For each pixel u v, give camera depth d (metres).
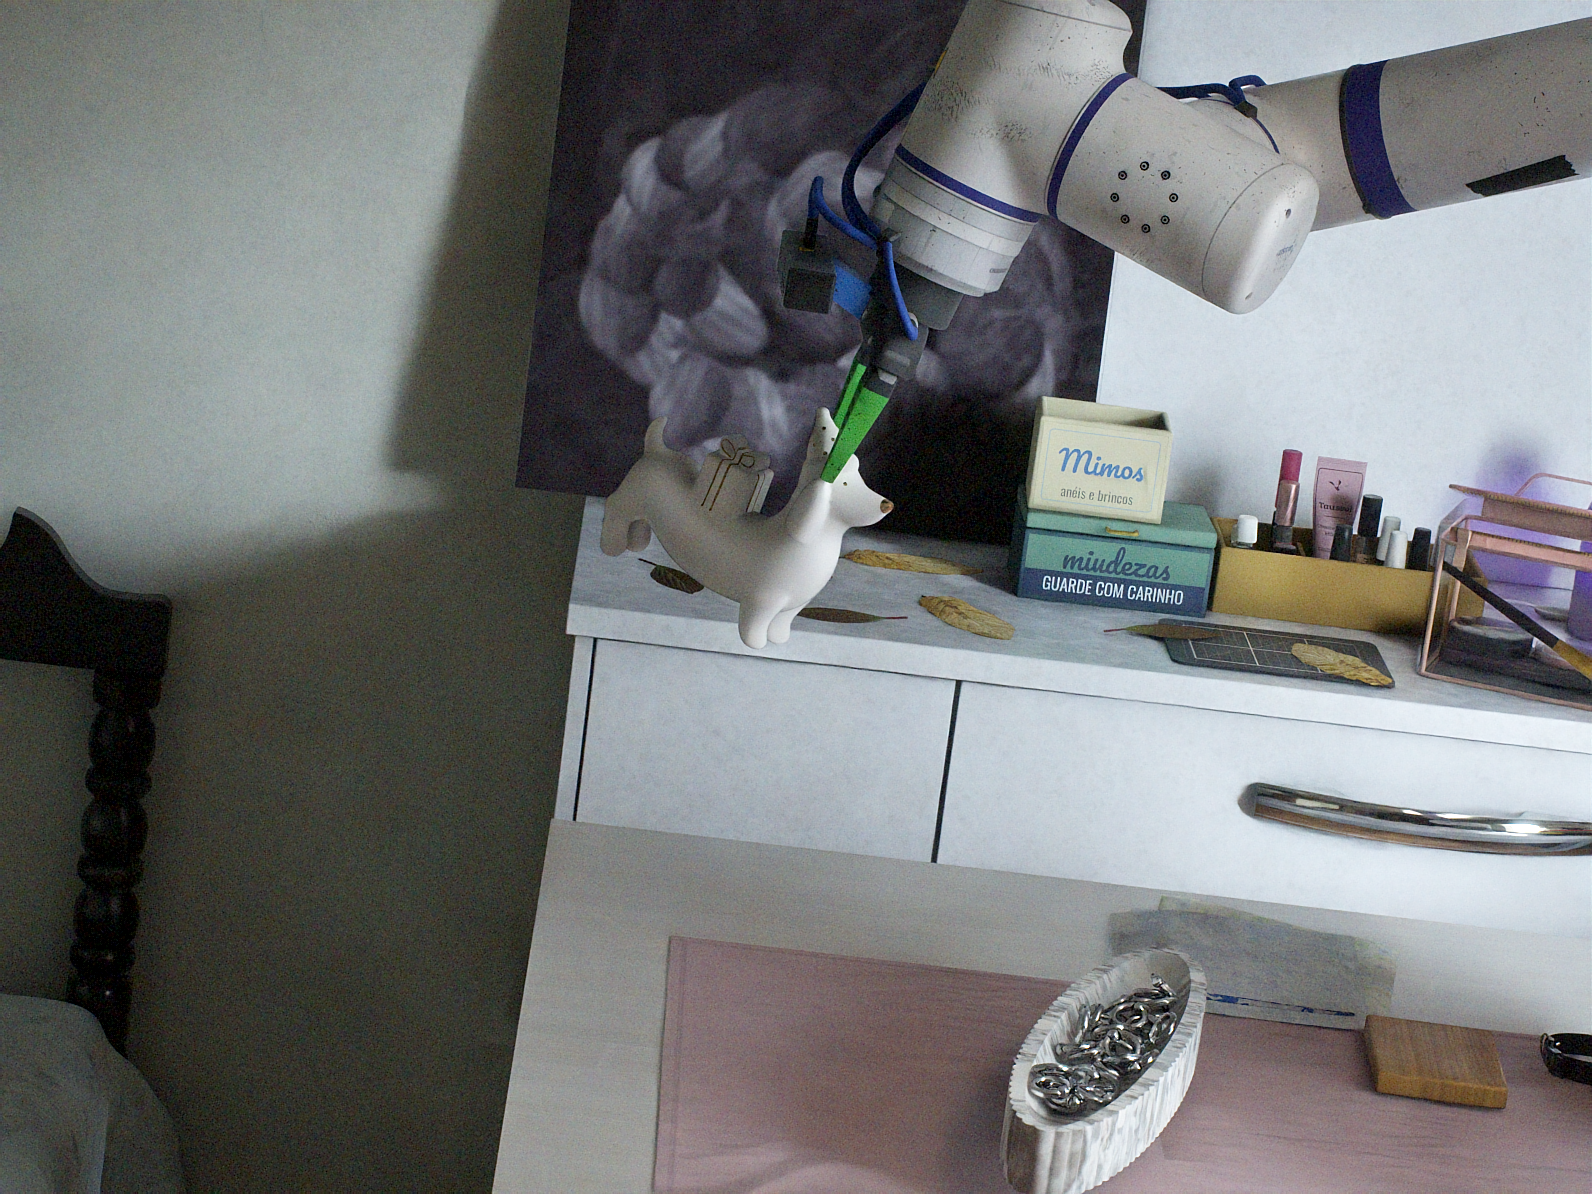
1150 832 3.607
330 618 4.050
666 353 3.873
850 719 3.579
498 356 3.992
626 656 3.564
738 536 2.916
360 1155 4.179
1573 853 3.595
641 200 3.860
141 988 4.135
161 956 4.127
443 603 4.048
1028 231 2.839
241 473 4.015
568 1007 3.008
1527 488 3.983
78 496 4.018
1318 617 3.771
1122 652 3.608
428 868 4.110
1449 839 3.568
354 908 4.119
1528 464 3.978
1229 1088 3.014
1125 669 3.561
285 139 3.941
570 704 3.575
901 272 2.838
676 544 2.938
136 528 4.026
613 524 2.972
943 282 2.825
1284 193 2.742
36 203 3.951
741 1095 2.889
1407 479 3.980
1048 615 3.692
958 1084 2.957
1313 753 3.593
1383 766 3.596
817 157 3.862
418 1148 4.178
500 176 3.952
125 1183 4.058
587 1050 2.935
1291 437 3.968
